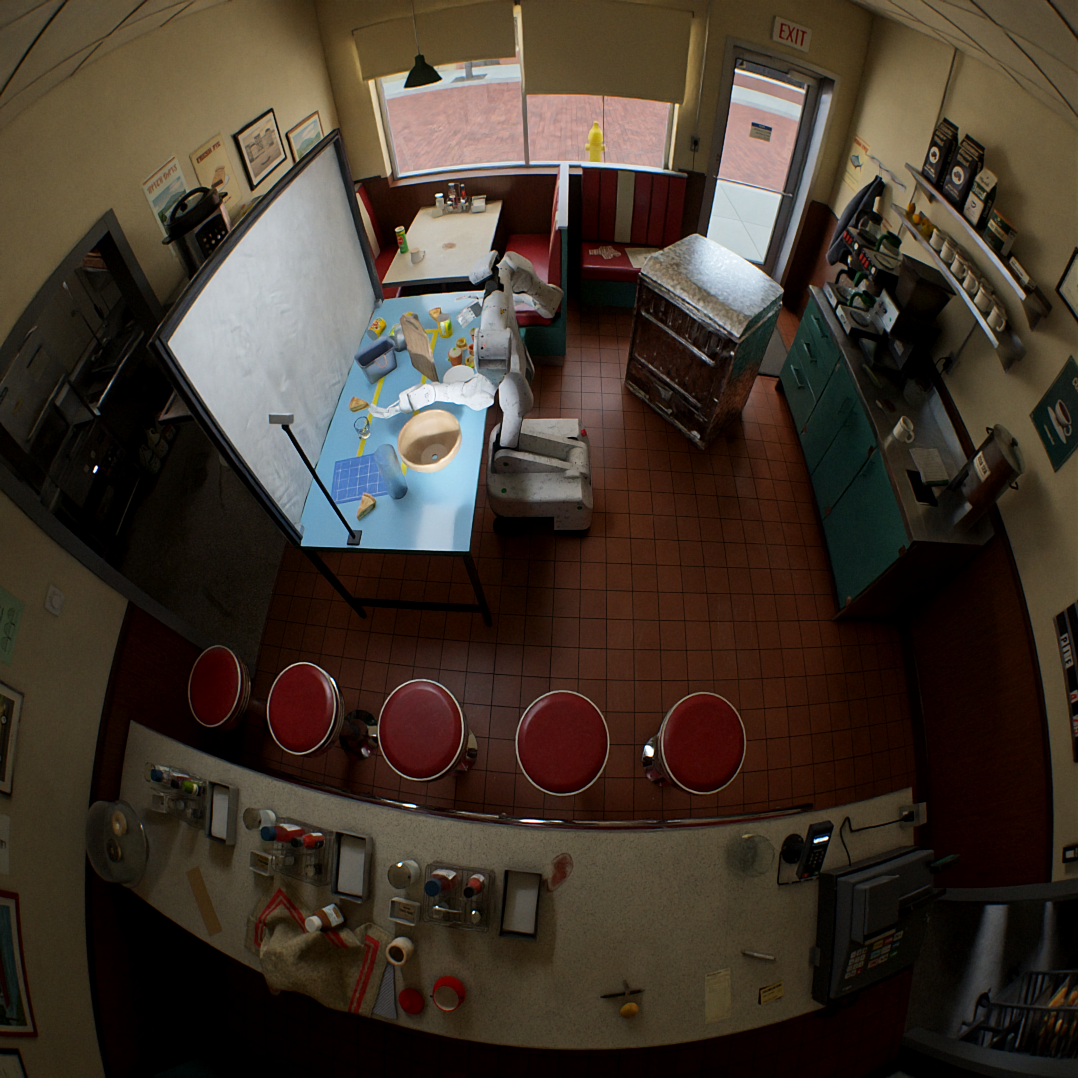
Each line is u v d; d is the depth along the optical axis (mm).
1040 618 1094
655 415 3068
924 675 1970
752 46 1885
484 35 2060
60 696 948
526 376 2005
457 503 1832
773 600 2437
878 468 1884
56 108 434
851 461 2146
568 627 2431
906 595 2024
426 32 2011
